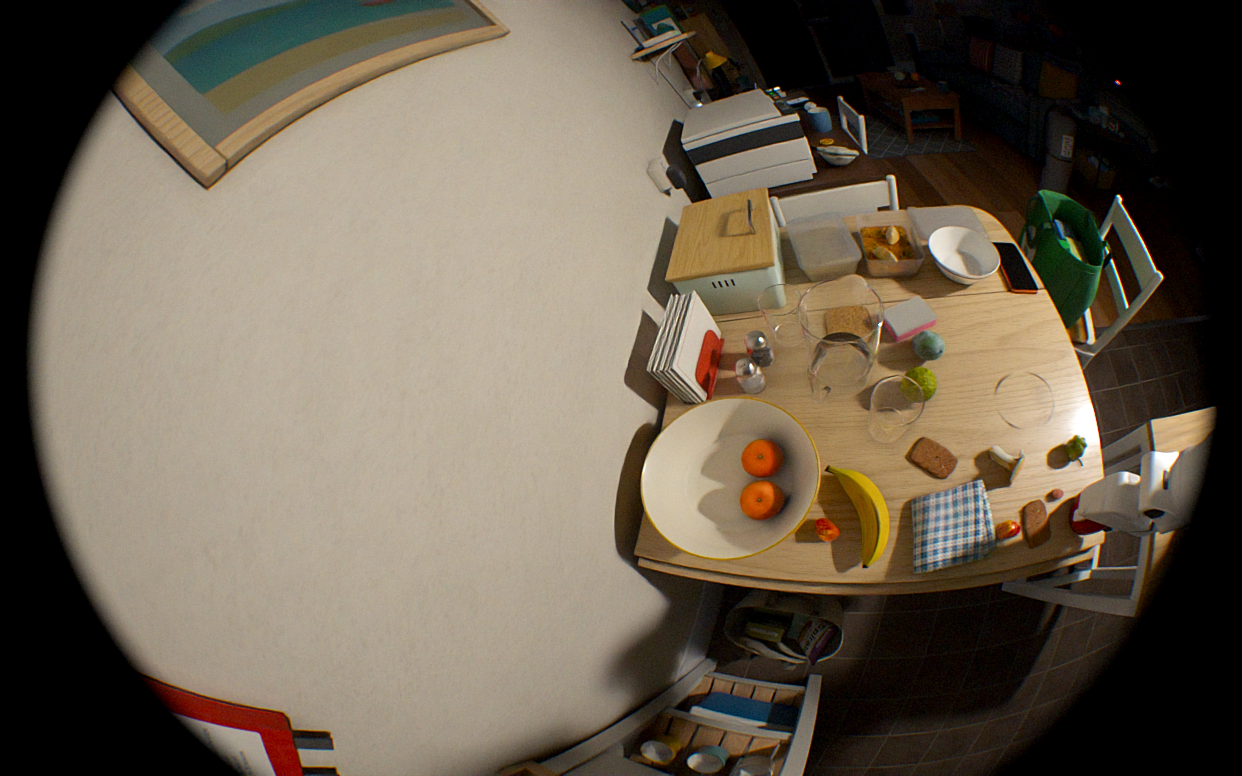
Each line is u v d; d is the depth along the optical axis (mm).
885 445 378
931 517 272
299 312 183
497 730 207
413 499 250
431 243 290
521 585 327
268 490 143
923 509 287
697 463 514
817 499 395
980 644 300
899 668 433
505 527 329
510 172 378
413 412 266
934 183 1239
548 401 411
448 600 247
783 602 666
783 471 435
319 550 164
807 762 301
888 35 1495
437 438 283
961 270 397
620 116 652
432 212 289
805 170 733
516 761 190
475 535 296
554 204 448
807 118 964
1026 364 272
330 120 173
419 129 261
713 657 787
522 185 396
